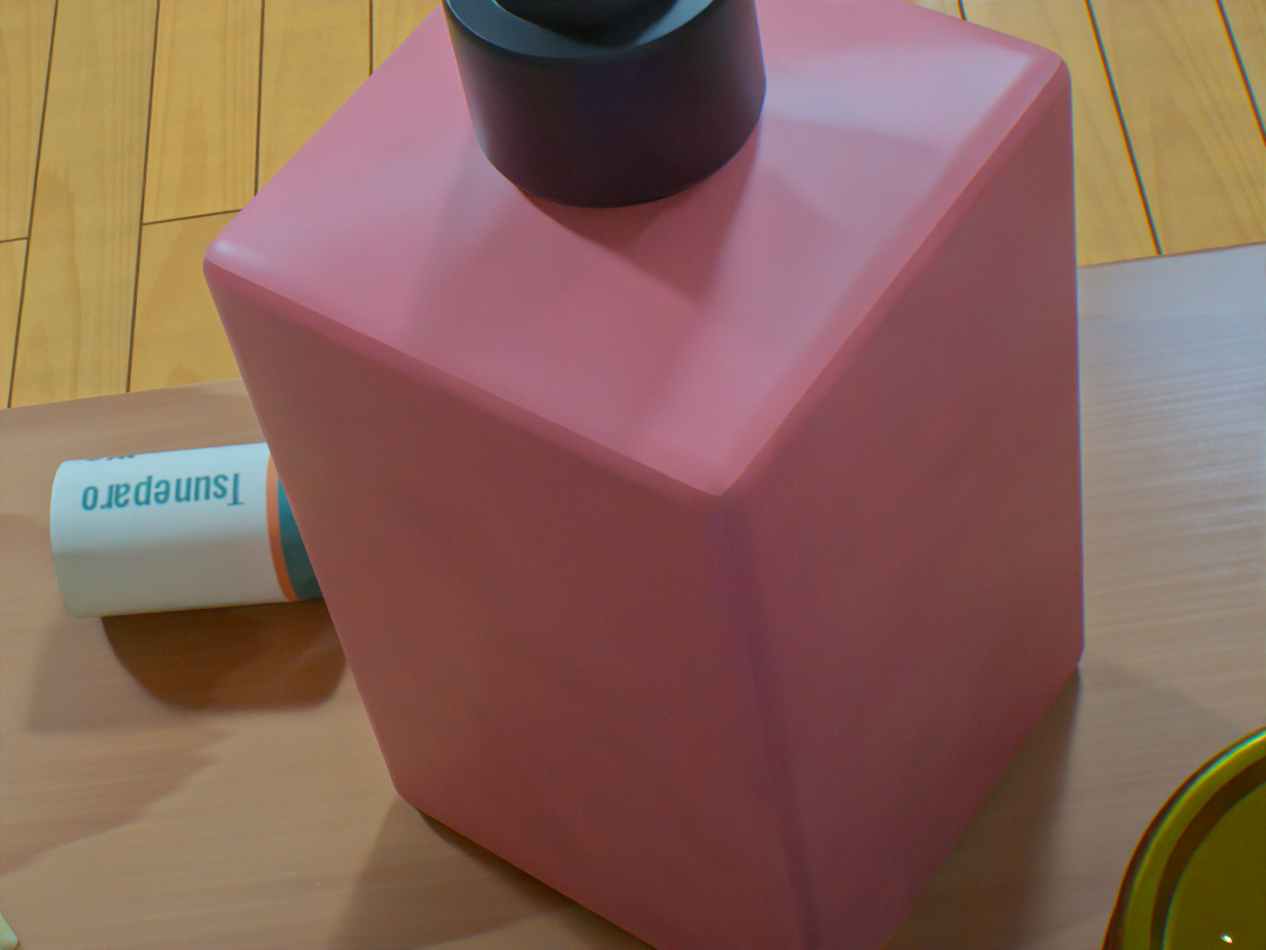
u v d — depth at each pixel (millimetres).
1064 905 371
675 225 299
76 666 443
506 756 365
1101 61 1593
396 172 318
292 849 409
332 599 368
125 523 429
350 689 426
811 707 316
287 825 412
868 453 302
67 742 433
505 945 389
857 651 321
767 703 307
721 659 302
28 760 432
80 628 448
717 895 350
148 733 430
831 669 317
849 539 307
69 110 1795
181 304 1645
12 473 476
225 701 431
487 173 312
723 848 338
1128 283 443
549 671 336
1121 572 405
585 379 293
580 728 342
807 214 299
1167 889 310
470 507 318
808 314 292
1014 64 310
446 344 303
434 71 331
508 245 305
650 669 316
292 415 334
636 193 298
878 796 345
